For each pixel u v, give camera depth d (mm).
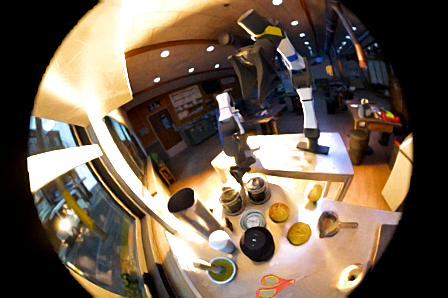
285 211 292
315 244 168
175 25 840
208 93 5130
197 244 327
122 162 669
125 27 400
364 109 469
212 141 4290
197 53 2048
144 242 383
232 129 434
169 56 1654
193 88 4708
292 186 1233
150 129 3889
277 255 203
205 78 4747
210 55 2424
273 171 527
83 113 122
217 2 570
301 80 310
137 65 1322
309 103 351
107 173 438
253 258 178
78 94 70
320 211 241
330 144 436
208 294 138
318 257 130
